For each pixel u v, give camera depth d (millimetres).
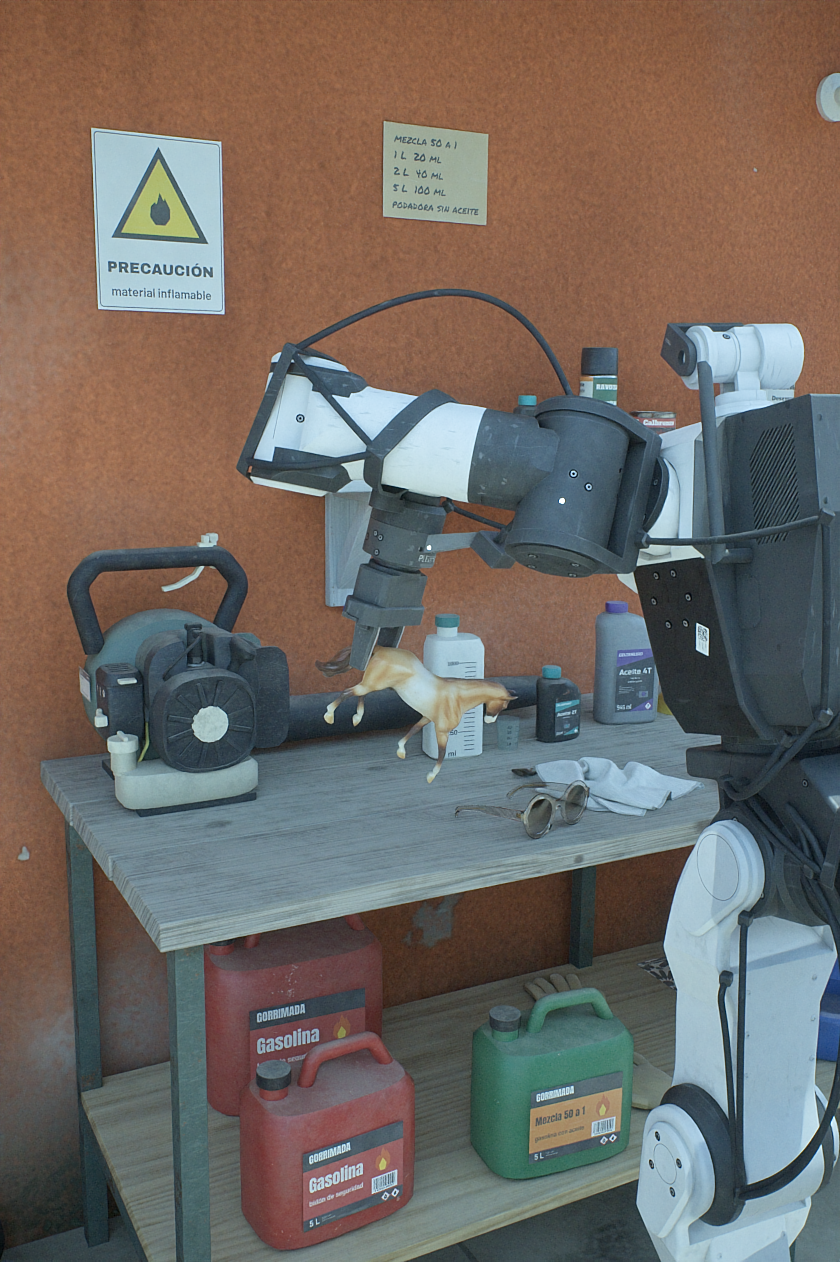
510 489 1111
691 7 2241
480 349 2165
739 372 1226
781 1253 1341
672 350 1247
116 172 1821
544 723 2050
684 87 2265
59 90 1769
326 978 1931
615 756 1987
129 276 1857
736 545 1117
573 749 2023
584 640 2386
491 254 2141
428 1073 2068
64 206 1801
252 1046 1896
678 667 1197
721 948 1212
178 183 1866
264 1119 1607
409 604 1466
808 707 1065
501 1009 1806
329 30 1937
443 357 2134
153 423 1919
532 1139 1760
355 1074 1697
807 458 1025
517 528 1107
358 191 2007
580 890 2421
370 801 1754
